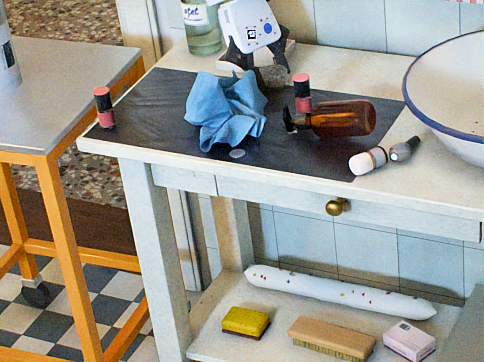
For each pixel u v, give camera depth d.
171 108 2.314
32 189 3.540
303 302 2.669
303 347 2.546
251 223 2.849
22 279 3.035
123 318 3.007
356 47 2.442
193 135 2.223
